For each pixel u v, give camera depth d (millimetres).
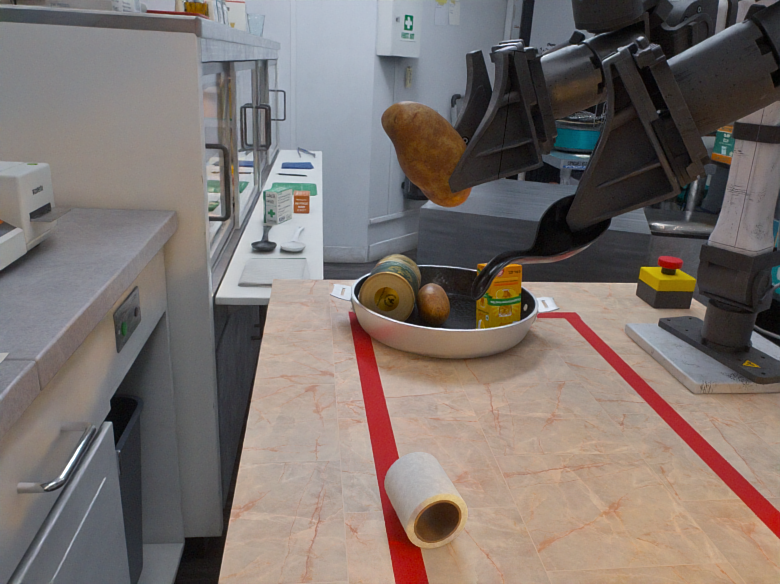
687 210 3114
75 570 758
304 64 3556
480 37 4343
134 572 1323
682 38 561
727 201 814
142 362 1315
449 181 554
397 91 3812
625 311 1078
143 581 1368
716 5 589
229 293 1388
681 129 408
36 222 918
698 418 752
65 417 728
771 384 817
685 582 507
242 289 1415
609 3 524
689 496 611
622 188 450
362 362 843
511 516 570
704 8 579
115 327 958
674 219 2737
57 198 1221
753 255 803
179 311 1325
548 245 465
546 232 468
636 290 1155
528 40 4553
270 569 497
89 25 1125
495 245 1723
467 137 600
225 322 1556
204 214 1262
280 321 959
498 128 543
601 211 461
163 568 1405
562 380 826
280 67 3548
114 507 910
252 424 689
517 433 700
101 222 1121
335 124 3686
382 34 3528
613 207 457
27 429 633
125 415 1321
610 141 441
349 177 3800
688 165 417
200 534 1523
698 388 805
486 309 907
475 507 579
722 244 829
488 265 376
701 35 579
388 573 499
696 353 889
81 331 744
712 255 839
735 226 811
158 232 1096
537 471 636
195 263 1293
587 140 3096
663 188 440
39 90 1152
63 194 1219
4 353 632
